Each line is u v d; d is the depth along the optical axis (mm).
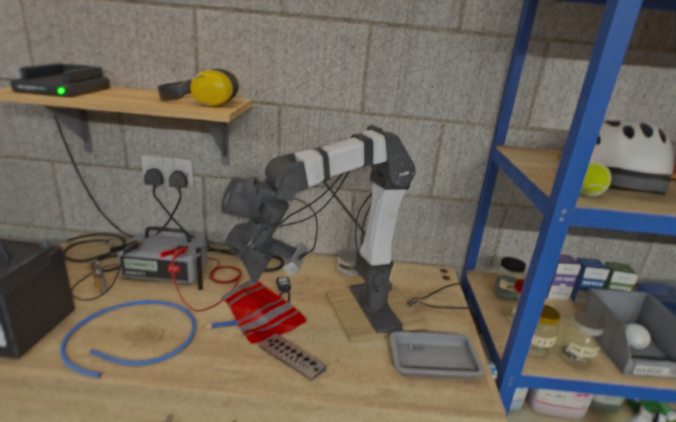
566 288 1229
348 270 1255
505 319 1133
